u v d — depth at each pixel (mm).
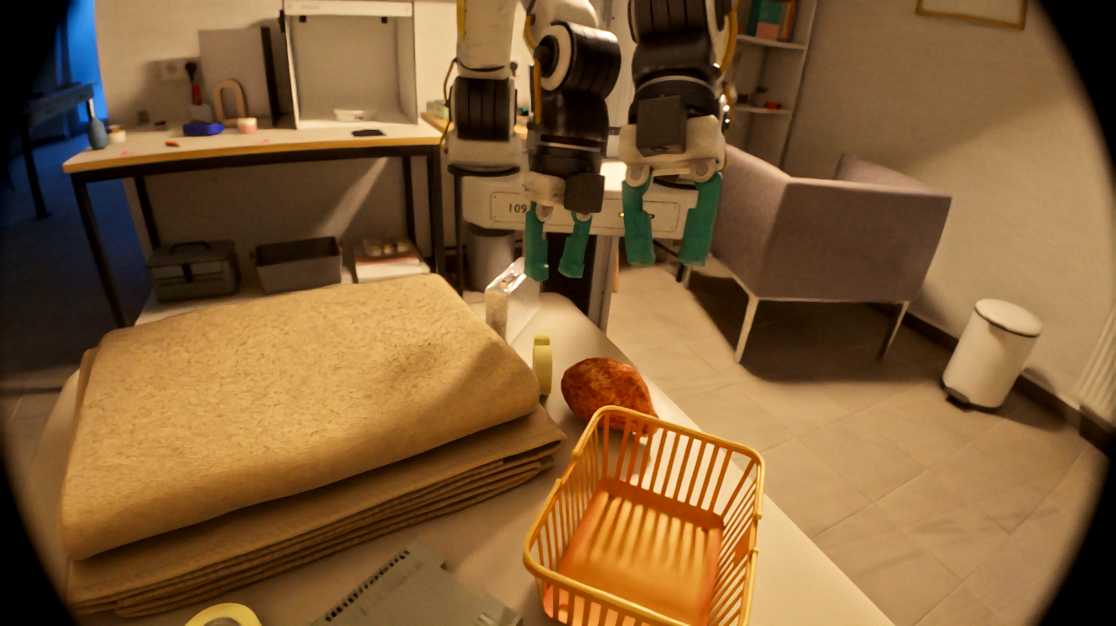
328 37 1787
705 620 336
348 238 2246
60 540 266
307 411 385
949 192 2017
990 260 1905
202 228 1954
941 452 1521
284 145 1407
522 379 444
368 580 323
